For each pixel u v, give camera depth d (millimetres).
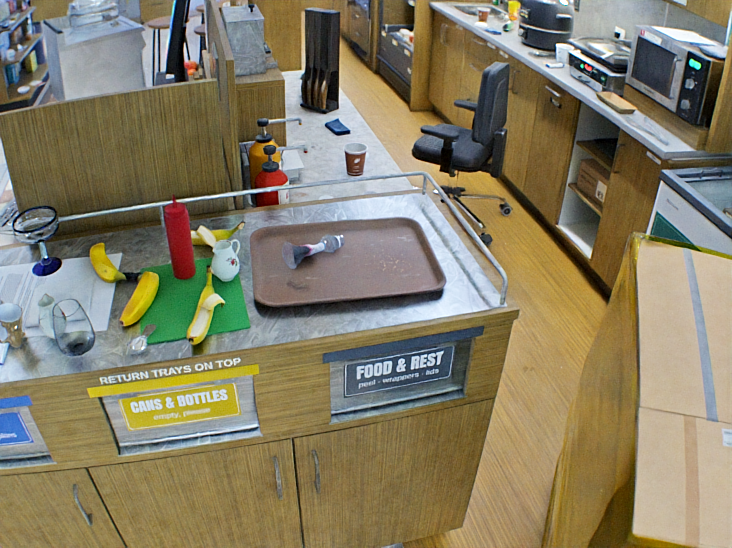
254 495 1522
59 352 1208
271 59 2212
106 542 1496
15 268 1442
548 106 3263
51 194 1503
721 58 2235
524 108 3521
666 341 1239
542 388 2562
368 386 1428
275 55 4103
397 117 4901
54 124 1401
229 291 1390
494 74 2966
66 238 1562
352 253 1525
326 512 1649
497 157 3283
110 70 4713
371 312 1353
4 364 1166
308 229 1594
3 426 1206
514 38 3680
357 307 1365
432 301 1389
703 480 933
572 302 3042
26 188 1470
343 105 2619
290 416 1384
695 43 2382
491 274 1481
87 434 1255
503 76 3078
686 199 2230
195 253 1515
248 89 2004
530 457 2266
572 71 3092
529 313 2965
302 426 1414
